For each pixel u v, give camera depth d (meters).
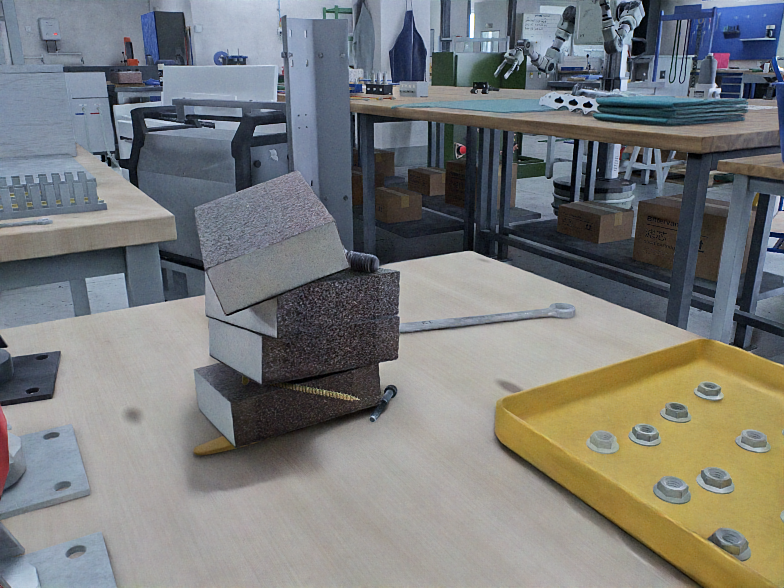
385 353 0.436
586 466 0.341
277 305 0.367
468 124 2.315
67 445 0.402
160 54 10.677
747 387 0.466
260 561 0.313
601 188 4.293
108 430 0.426
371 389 0.438
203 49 9.791
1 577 0.251
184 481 0.373
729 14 12.317
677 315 1.768
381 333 0.430
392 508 0.349
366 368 0.433
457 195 4.097
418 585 0.298
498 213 3.921
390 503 0.353
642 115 1.889
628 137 1.746
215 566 0.310
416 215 3.766
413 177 4.596
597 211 3.281
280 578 0.302
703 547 0.287
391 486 0.367
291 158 2.045
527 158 6.526
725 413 0.432
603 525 0.335
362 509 0.348
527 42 4.143
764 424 0.418
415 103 2.842
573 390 0.439
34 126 1.651
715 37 12.595
